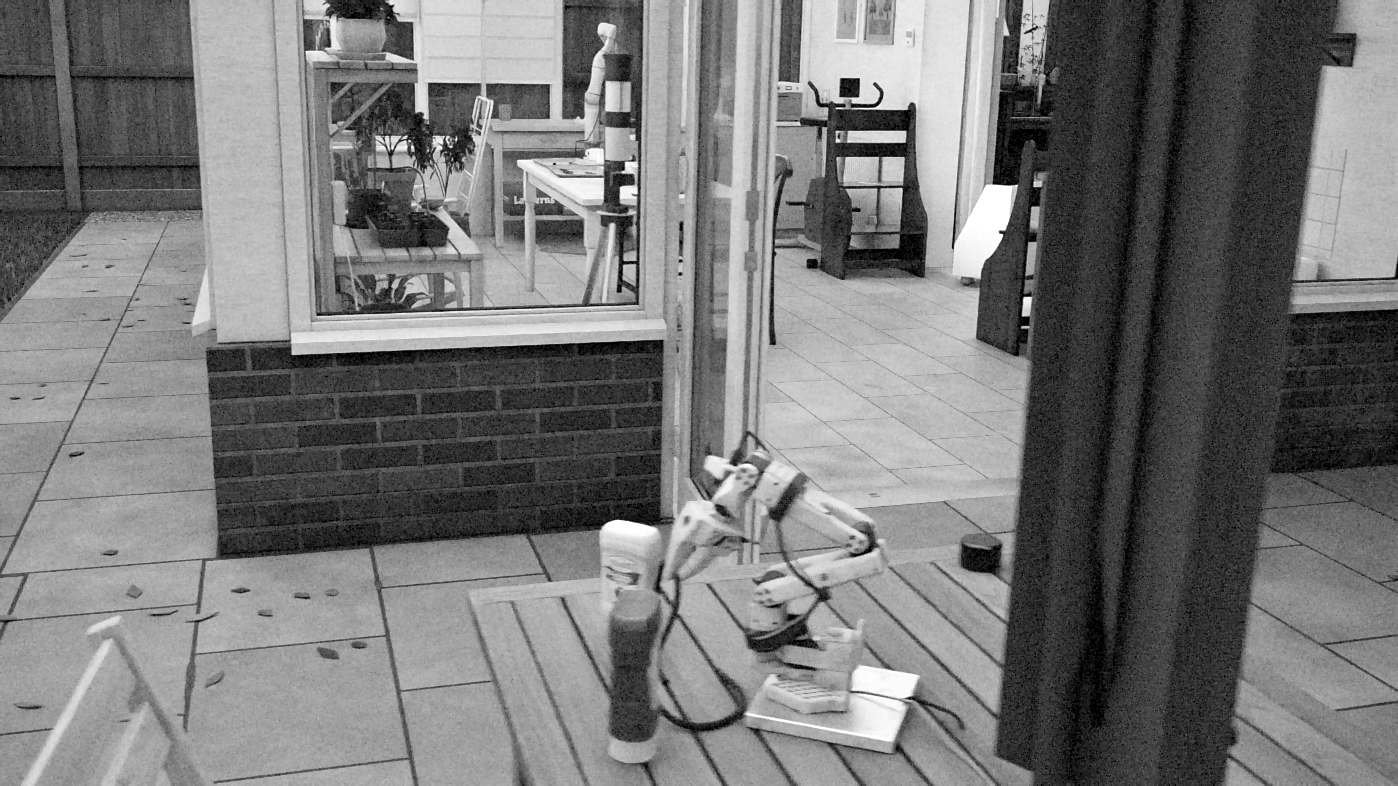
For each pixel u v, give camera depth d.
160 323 6.650
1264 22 0.999
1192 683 1.132
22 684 3.073
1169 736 1.147
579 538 4.033
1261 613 3.630
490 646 1.650
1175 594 1.051
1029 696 1.216
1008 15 10.639
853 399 5.622
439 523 3.985
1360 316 4.757
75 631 3.342
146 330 6.497
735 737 1.455
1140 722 1.097
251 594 3.582
